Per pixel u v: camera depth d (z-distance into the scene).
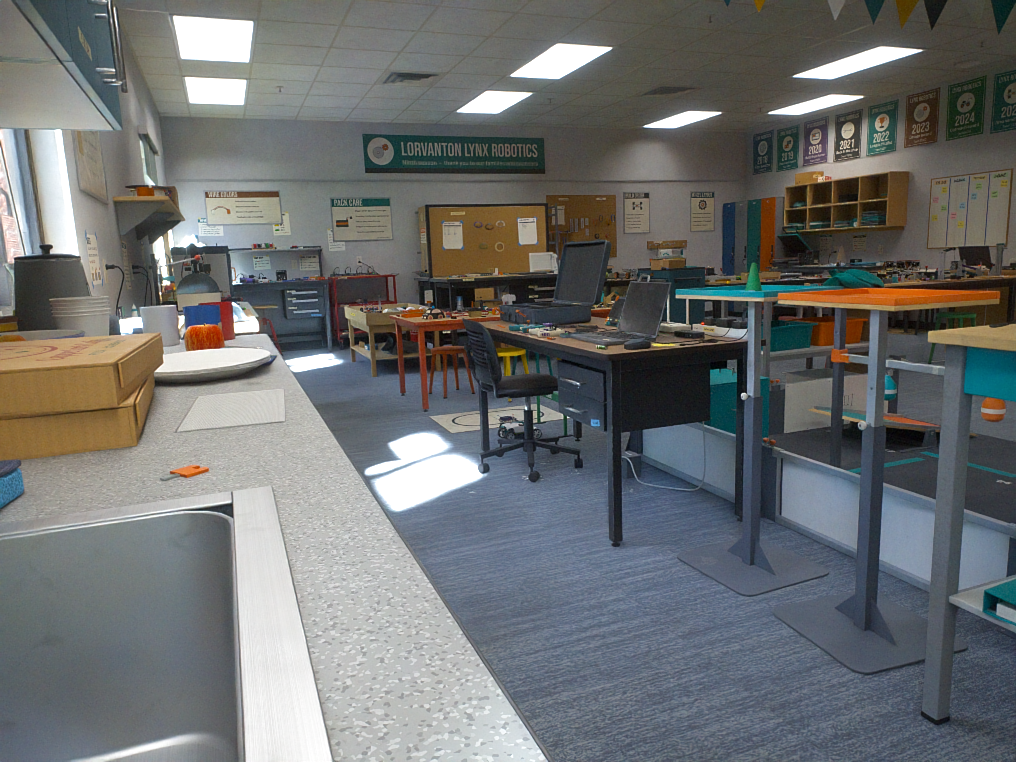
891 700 1.756
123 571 0.537
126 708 0.545
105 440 0.752
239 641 0.351
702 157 11.418
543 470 3.748
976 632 2.044
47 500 0.591
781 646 2.012
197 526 0.547
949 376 1.542
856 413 4.223
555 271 7.929
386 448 4.315
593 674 1.914
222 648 0.549
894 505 2.397
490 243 7.868
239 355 1.333
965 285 6.134
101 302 1.304
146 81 7.032
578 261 4.004
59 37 1.096
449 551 2.757
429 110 8.940
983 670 1.863
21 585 0.514
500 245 7.912
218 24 5.460
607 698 1.808
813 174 10.133
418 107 8.739
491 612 2.270
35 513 0.560
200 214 8.964
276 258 9.359
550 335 3.154
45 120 1.630
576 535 2.864
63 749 0.532
